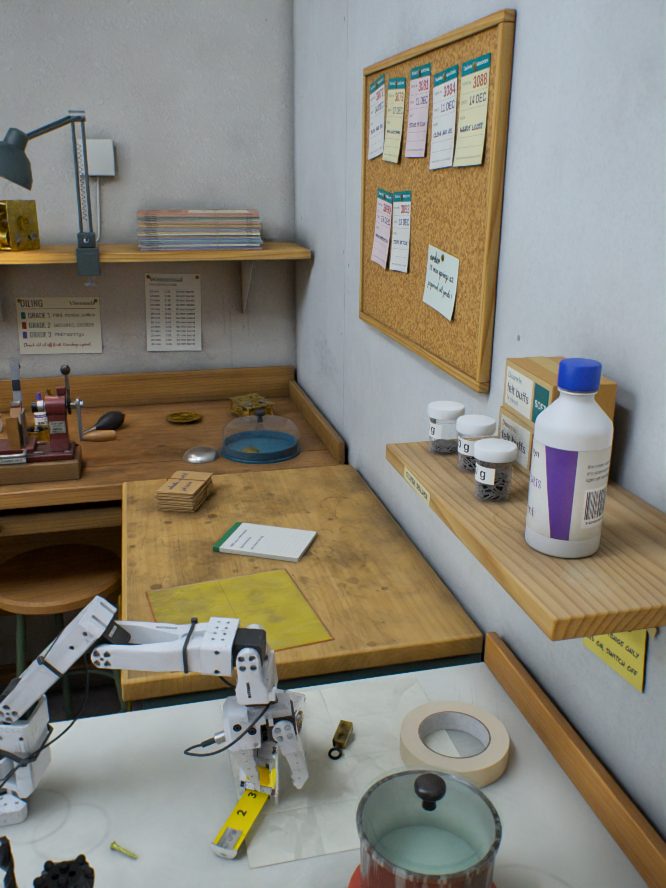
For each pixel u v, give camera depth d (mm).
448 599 1196
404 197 1289
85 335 2177
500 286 1005
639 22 702
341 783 862
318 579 1252
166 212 1939
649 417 728
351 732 928
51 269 2107
